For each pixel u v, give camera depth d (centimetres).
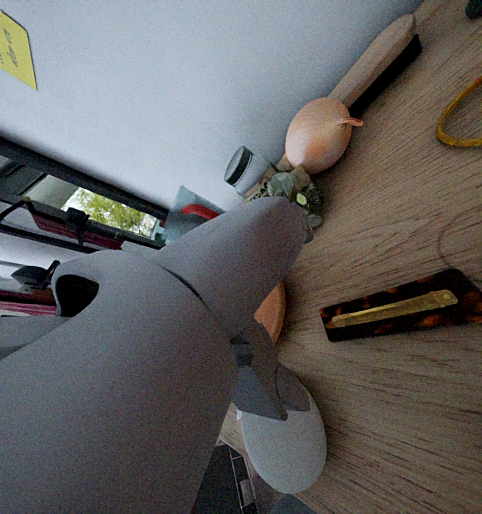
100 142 32.8
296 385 8.8
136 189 42.1
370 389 12.0
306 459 10.8
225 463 93.5
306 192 19.2
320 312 16.0
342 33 21.4
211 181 40.0
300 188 19.1
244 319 5.1
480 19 13.6
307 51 22.7
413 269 12.1
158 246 62.1
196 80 25.2
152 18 20.6
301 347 17.3
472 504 7.9
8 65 24.0
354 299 14.3
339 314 14.8
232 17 20.5
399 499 9.5
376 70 17.2
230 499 82.5
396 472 9.9
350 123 17.4
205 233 5.2
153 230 54.0
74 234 56.1
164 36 21.7
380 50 17.1
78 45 22.4
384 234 14.4
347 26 21.0
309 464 10.7
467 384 8.9
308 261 20.0
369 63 17.7
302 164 19.8
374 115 18.9
